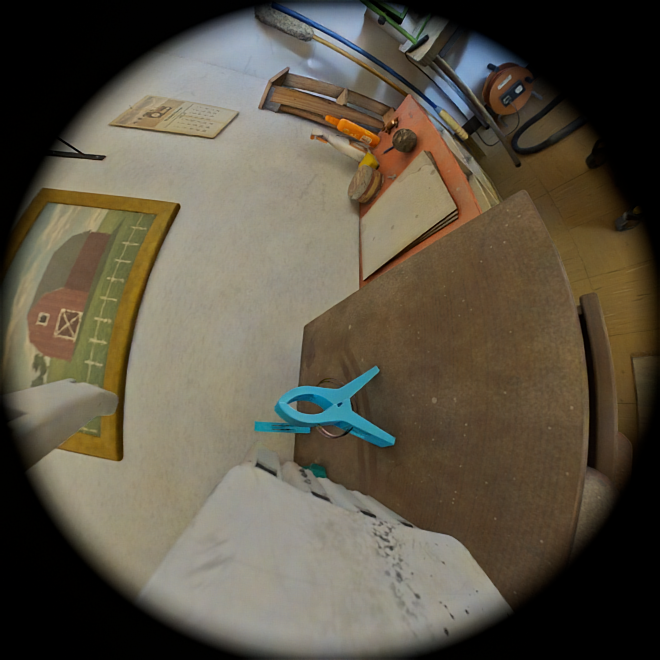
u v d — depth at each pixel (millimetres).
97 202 244
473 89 503
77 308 223
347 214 587
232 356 383
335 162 628
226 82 479
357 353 225
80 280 229
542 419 55
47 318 185
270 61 497
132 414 264
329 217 552
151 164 328
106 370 242
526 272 71
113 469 216
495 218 86
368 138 510
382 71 537
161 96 339
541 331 63
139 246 302
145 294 313
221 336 379
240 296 409
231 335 388
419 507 101
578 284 390
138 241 301
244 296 413
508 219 78
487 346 91
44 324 180
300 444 358
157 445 275
